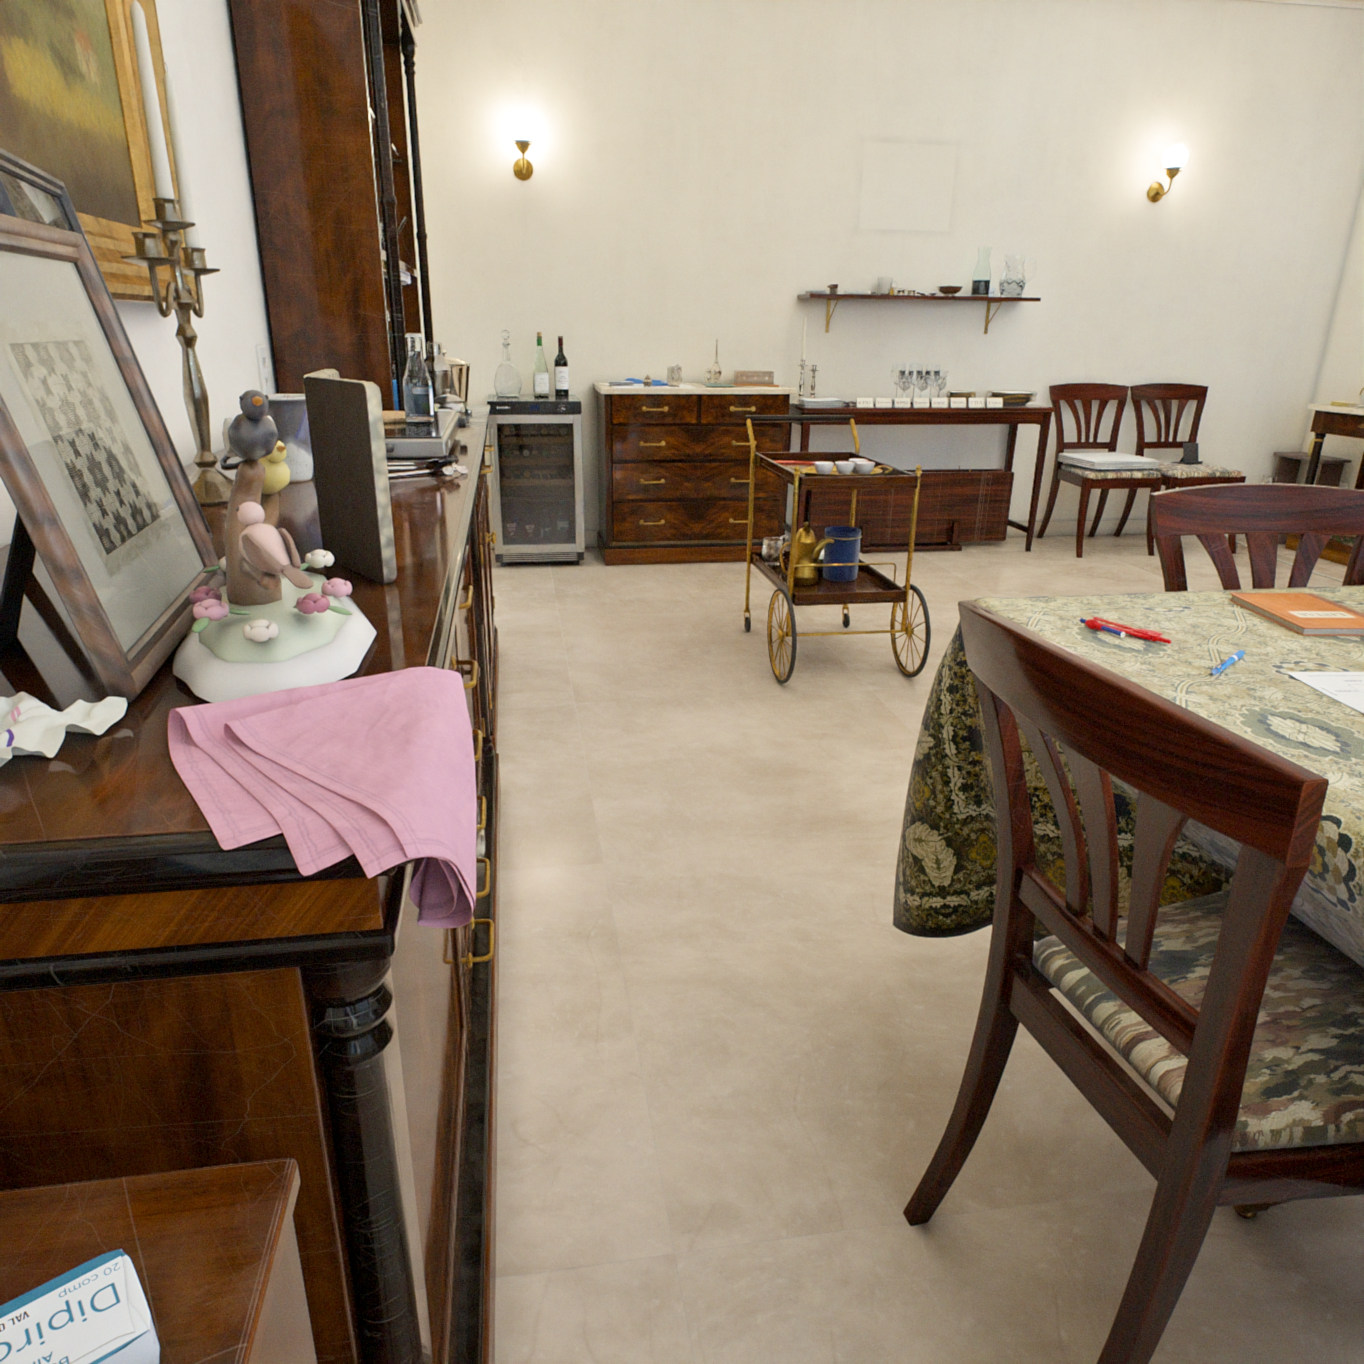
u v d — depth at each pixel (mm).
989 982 1269
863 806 2584
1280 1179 964
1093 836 1008
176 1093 543
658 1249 1339
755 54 4853
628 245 5060
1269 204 5528
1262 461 6075
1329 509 1962
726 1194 1425
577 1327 1234
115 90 1416
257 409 666
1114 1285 1296
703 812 2542
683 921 2076
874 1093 1616
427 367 2782
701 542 5199
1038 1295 1282
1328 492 1958
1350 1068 1021
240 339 2103
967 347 5530
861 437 5610
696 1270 1310
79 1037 521
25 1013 511
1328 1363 1202
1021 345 5576
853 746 2953
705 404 4934
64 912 496
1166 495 1920
